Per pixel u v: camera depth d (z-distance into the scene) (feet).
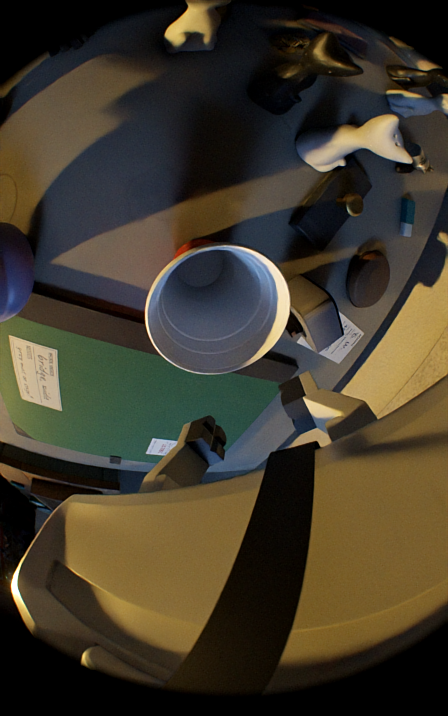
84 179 0.379
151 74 0.207
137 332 0.693
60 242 0.462
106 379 0.774
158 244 0.571
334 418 0.177
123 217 0.491
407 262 0.825
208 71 0.238
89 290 0.586
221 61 0.211
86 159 0.342
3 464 0.848
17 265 0.321
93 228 0.479
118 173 0.406
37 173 0.295
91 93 0.188
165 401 0.929
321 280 0.785
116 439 1.029
